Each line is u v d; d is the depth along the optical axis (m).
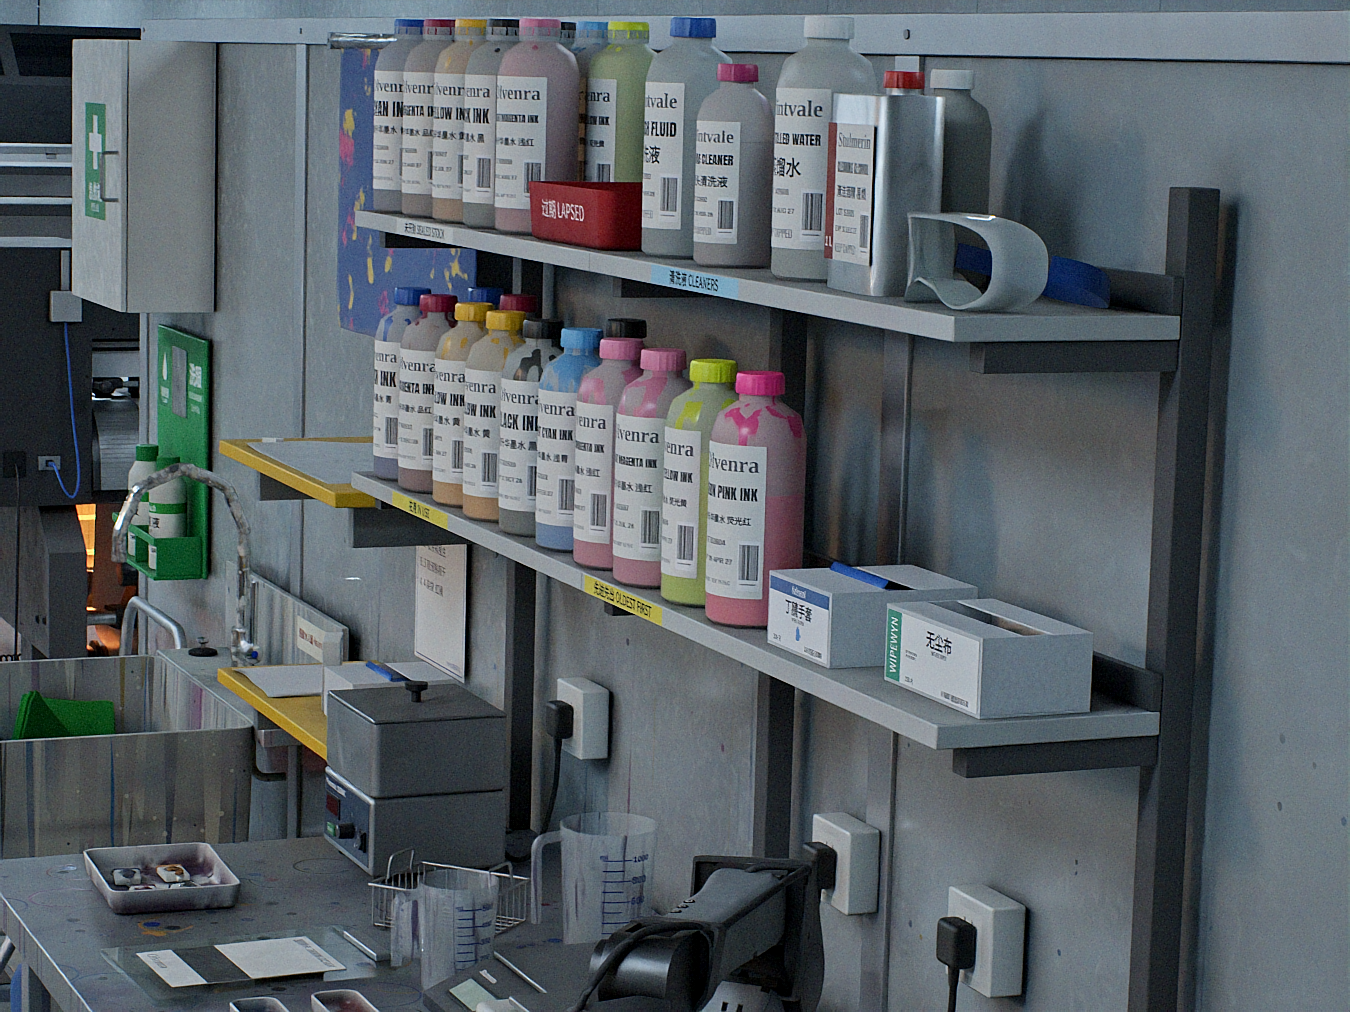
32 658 7.503
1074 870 2.760
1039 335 2.431
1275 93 2.440
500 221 3.352
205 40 5.387
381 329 3.782
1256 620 2.486
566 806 3.910
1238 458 2.503
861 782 3.145
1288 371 2.435
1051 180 2.762
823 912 3.235
